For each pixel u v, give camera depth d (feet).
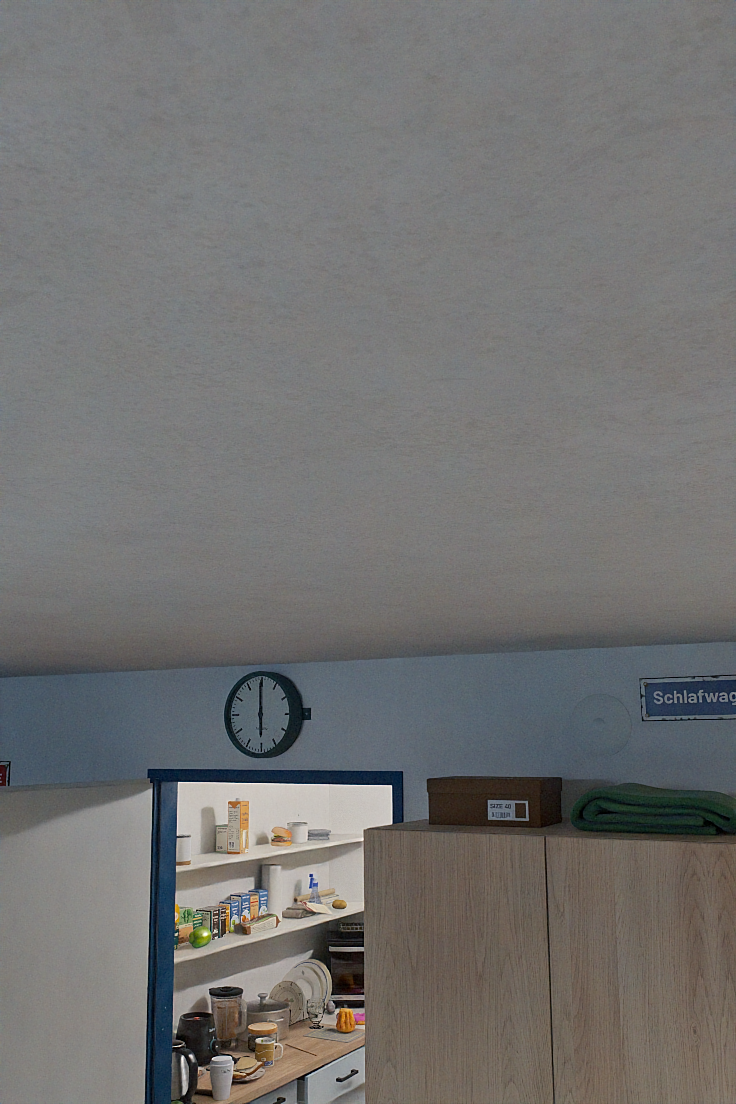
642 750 9.834
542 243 1.806
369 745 11.265
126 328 2.165
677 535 4.459
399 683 11.191
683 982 7.588
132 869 12.046
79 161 1.538
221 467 3.281
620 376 2.479
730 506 3.901
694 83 1.366
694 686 9.661
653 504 3.856
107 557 4.885
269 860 17.340
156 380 2.480
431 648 10.053
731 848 7.555
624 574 5.528
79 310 2.072
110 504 3.784
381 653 10.603
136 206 1.670
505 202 1.666
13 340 2.225
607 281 1.959
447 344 2.268
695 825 8.190
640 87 1.373
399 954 8.710
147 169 1.561
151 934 12.320
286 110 1.418
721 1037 7.413
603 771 9.986
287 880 17.720
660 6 1.221
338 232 1.761
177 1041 13.029
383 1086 8.617
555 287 1.984
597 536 4.467
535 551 4.818
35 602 6.461
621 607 6.953
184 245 1.803
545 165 1.559
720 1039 7.414
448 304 2.058
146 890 12.209
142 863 12.193
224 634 8.540
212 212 1.691
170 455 3.137
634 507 3.905
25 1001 10.590
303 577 5.542
